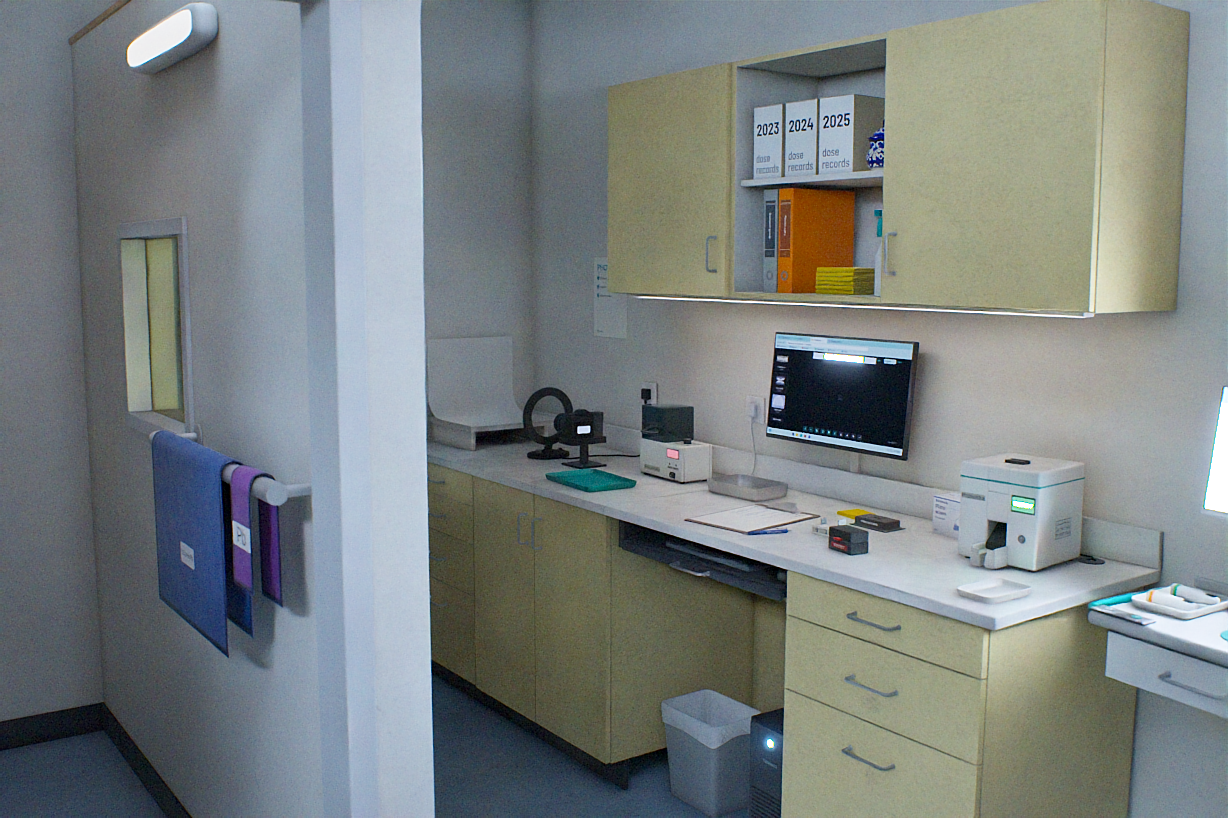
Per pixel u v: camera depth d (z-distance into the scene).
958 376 3.166
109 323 3.552
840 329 3.503
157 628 3.339
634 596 3.559
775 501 3.509
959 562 2.793
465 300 4.701
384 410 2.074
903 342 3.204
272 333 2.395
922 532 3.106
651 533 3.527
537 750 3.912
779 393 3.584
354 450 2.045
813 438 3.463
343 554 2.052
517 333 4.856
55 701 3.939
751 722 3.154
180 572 2.641
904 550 2.912
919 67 2.763
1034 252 2.548
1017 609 2.411
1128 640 2.233
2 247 3.709
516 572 3.913
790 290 3.253
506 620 3.991
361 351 2.034
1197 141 2.583
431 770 2.203
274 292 2.370
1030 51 2.517
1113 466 2.810
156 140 3.002
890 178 2.860
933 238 2.768
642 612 3.583
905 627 2.568
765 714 3.173
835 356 3.403
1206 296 2.594
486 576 4.082
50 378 3.833
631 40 4.221
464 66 4.592
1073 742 2.637
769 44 3.657
